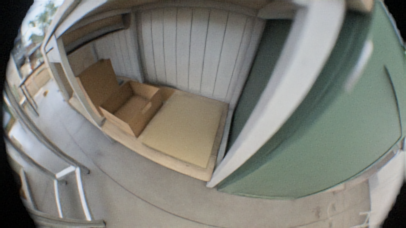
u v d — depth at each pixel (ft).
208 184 1.863
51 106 2.300
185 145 1.872
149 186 1.915
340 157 0.444
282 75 0.344
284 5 0.344
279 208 1.783
